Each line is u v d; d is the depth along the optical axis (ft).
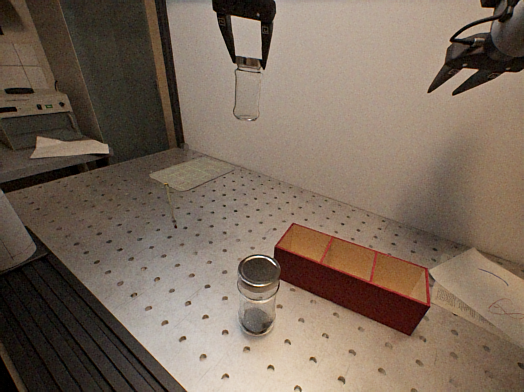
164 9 3.103
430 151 2.142
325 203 2.811
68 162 3.397
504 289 1.860
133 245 2.009
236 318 1.514
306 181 3.017
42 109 3.573
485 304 1.727
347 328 1.506
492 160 1.931
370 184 2.573
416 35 1.876
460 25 1.722
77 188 2.732
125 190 2.764
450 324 1.577
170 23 3.188
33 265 1.598
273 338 1.422
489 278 1.946
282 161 3.097
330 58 2.284
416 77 1.982
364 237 2.308
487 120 1.849
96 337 1.233
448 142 2.043
